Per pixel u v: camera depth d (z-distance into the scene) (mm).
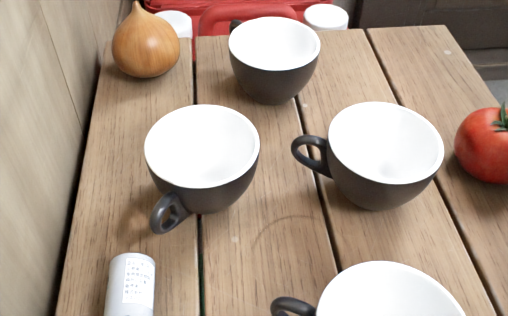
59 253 426
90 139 494
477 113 452
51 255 406
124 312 331
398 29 640
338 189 452
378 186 377
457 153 457
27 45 382
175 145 440
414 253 406
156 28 521
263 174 464
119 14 796
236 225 423
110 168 467
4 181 325
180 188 370
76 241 411
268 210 435
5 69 338
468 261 401
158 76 566
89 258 400
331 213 433
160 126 417
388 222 427
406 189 378
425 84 561
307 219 429
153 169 378
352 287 333
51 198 415
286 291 381
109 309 336
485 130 431
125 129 505
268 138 498
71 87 497
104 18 683
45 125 412
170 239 413
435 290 314
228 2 869
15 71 355
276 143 493
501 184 440
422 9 1247
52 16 450
